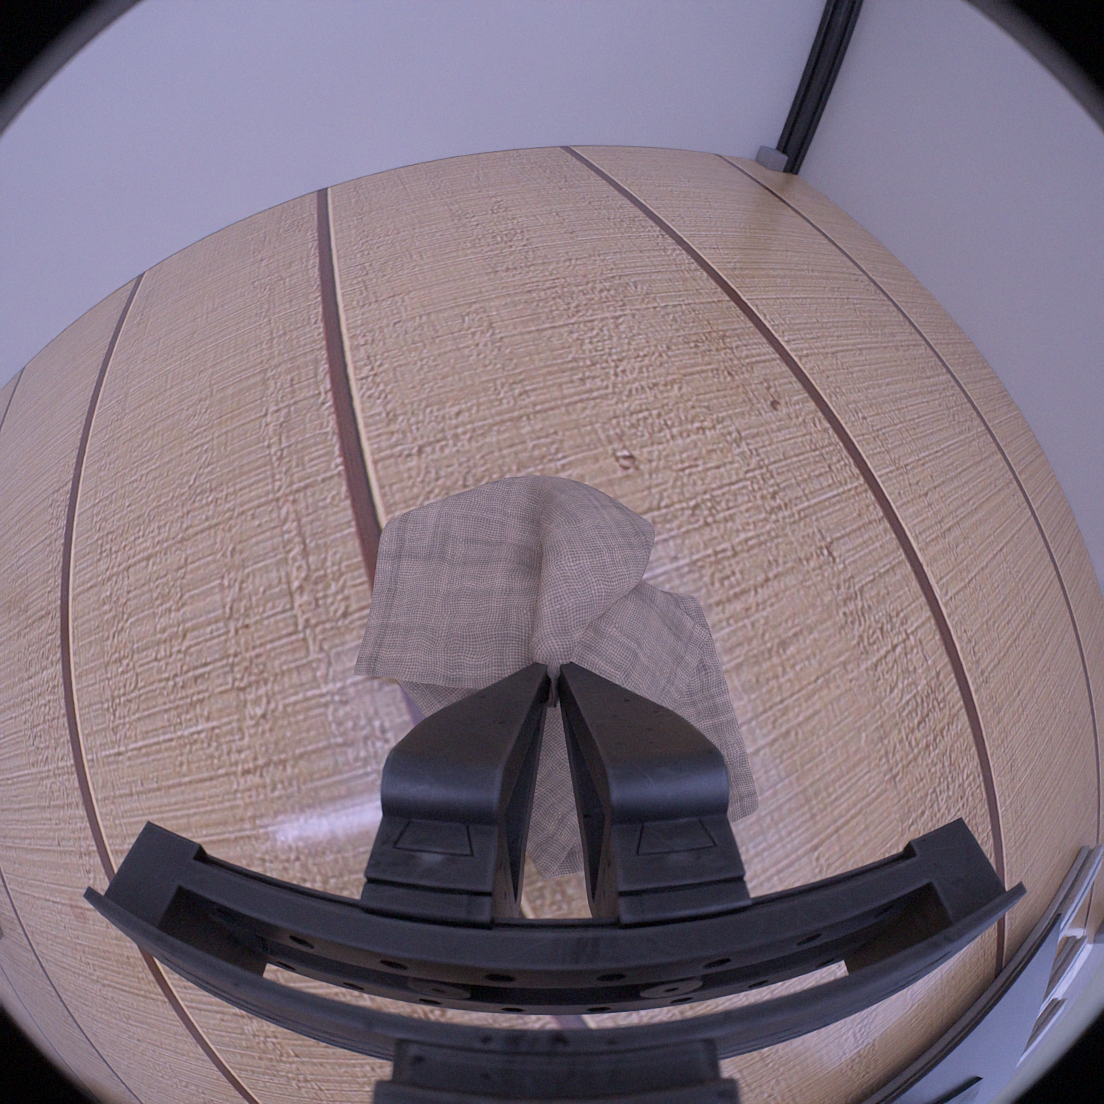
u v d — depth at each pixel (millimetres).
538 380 220
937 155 216
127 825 121
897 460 227
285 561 177
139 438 195
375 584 175
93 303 246
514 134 327
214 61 117
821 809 154
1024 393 271
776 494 207
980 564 207
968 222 237
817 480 213
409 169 319
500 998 52
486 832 63
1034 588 206
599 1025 115
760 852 147
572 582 139
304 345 223
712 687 171
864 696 173
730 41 234
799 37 211
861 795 156
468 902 51
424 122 283
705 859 56
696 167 364
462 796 64
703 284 266
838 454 222
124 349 223
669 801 64
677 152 380
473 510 182
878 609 190
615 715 89
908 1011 100
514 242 268
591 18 206
